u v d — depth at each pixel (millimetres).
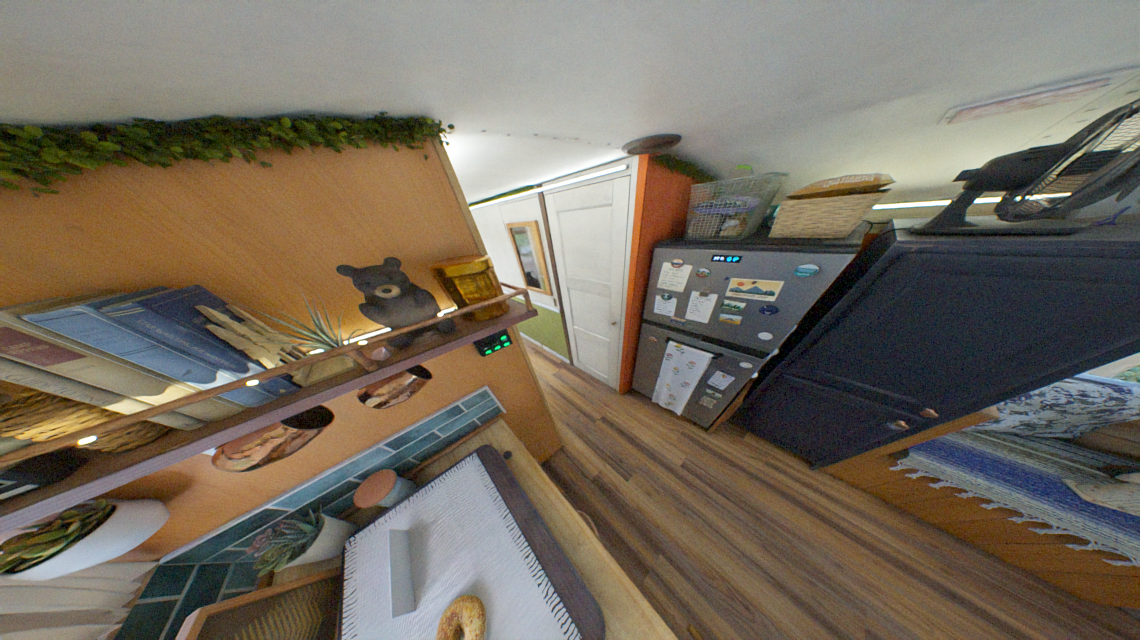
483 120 362
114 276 241
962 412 660
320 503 515
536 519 486
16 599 265
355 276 296
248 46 159
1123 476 624
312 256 328
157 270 256
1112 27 285
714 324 924
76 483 200
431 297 350
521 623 362
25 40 125
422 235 403
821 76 352
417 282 434
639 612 386
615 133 516
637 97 359
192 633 310
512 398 822
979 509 787
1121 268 407
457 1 158
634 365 1577
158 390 217
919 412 727
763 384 1064
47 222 209
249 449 286
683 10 201
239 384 234
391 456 581
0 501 189
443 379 583
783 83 363
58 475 203
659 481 1180
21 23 117
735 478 1154
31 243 209
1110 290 427
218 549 424
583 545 471
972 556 840
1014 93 422
